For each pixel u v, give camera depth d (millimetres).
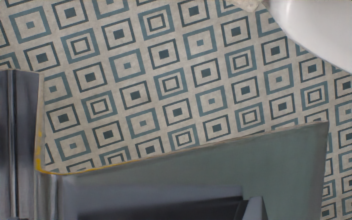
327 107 1685
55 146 1548
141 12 1429
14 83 178
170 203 131
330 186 1828
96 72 1476
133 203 127
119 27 1434
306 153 148
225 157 136
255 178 142
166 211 131
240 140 137
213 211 138
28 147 181
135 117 1560
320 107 1679
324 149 150
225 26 1495
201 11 1462
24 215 186
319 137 149
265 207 145
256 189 143
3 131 179
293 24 481
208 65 1537
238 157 138
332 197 1851
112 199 124
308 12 478
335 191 1842
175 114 1583
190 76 1540
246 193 141
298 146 146
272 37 1540
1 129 179
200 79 1551
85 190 121
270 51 1558
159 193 129
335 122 1716
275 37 1542
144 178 127
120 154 1604
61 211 120
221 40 1511
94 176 121
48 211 120
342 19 495
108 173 122
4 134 180
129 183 125
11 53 1404
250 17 1499
